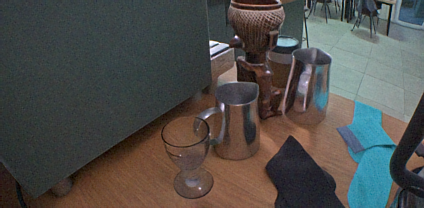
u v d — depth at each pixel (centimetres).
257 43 32.9
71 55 23.1
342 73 246.4
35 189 22.8
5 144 18.8
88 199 28.6
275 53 42.6
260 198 28.3
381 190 25.2
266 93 36.1
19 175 20.7
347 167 30.4
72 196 28.8
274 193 28.7
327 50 304.1
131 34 28.5
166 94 36.7
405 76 235.9
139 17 28.5
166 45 33.5
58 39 21.1
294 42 43.1
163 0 30.3
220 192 29.6
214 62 45.4
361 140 33.8
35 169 22.4
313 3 434.2
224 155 34.3
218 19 191.0
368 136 34.1
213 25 197.7
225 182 30.9
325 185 27.2
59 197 28.3
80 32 23.0
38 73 20.4
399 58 284.6
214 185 30.6
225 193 29.4
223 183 30.8
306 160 30.7
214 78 47.1
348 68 256.6
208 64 42.0
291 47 41.3
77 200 28.2
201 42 38.8
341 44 324.9
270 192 28.9
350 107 42.4
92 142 28.7
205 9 36.9
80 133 26.9
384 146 31.8
